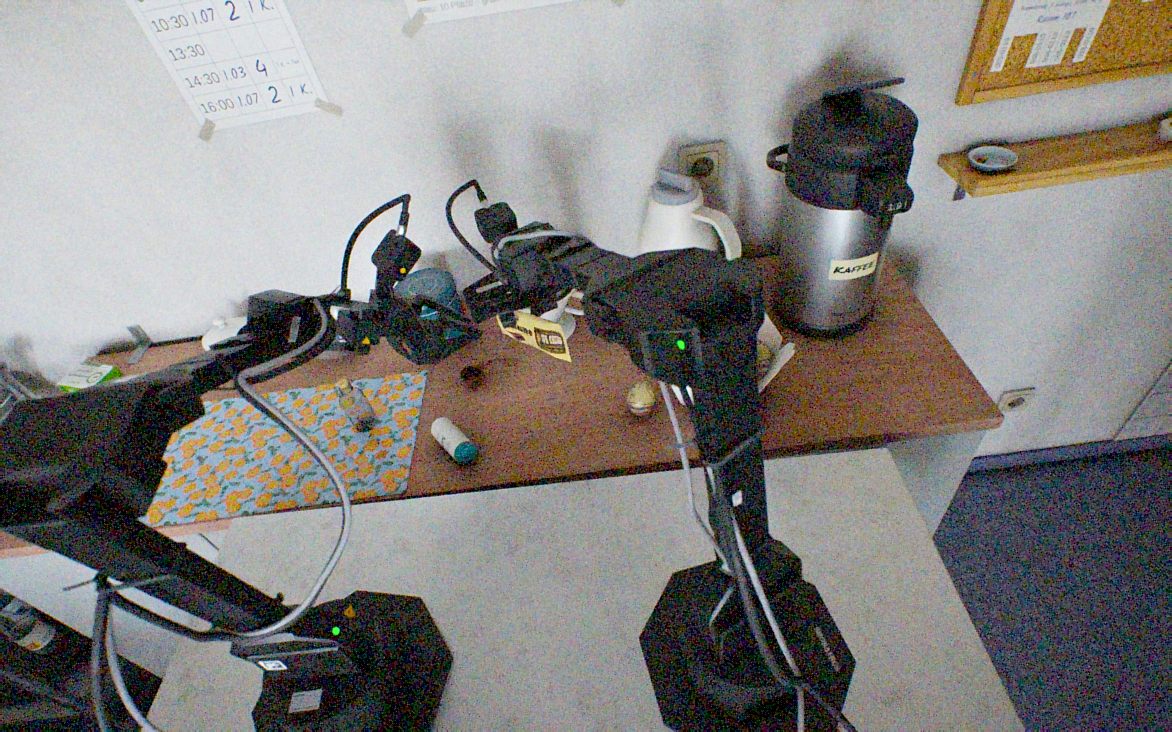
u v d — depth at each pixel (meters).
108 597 0.409
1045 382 1.523
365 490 0.905
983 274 1.271
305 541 0.817
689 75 0.956
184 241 1.103
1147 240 1.235
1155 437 1.698
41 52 0.878
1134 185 1.144
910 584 0.670
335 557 0.499
